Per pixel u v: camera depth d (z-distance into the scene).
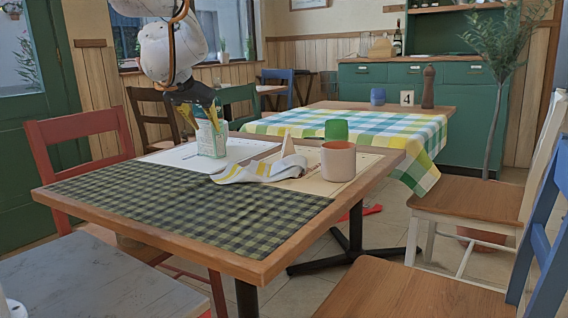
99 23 2.367
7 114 2.002
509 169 3.021
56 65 2.182
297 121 1.539
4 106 1.986
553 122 1.086
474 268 1.743
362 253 1.791
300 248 0.602
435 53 2.978
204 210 0.724
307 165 0.968
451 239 2.007
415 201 1.405
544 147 1.116
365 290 0.913
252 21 3.732
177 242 0.610
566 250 0.473
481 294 0.875
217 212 0.712
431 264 1.792
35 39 2.072
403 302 0.863
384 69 2.975
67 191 0.862
